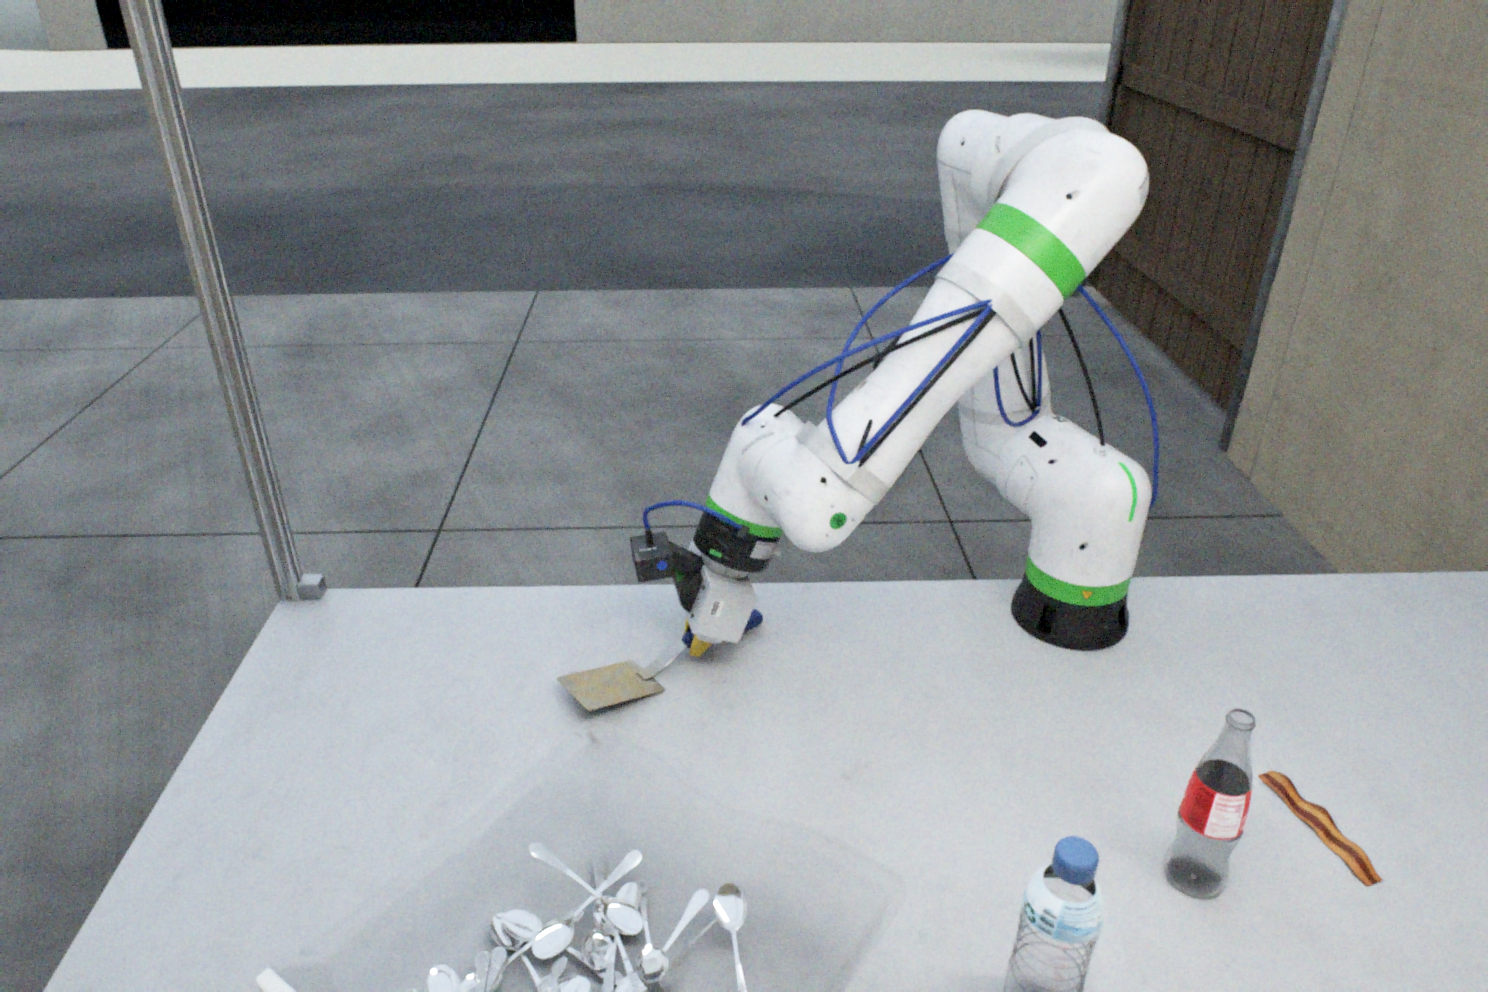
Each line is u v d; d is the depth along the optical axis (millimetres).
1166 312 3994
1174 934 949
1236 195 3449
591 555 2837
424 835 1054
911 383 1054
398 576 2746
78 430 3531
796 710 1222
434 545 2892
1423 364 2420
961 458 3344
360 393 3802
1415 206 2434
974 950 936
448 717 1211
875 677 1275
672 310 4598
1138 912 971
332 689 1254
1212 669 1287
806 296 4768
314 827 1062
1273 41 3199
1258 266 3323
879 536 2924
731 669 1289
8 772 2106
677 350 4174
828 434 1074
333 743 1172
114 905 975
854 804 1092
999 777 1126
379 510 3051
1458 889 990
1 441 3458
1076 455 1266
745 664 1297
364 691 1251
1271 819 1071
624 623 1373
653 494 3136
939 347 1045
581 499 3109
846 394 3791
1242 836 1051
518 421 3589
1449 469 2340
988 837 1052
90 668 2404
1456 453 2317
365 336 4320
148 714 2265
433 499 3109
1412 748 1161
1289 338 2987
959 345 1016
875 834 1056
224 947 936
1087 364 4048
